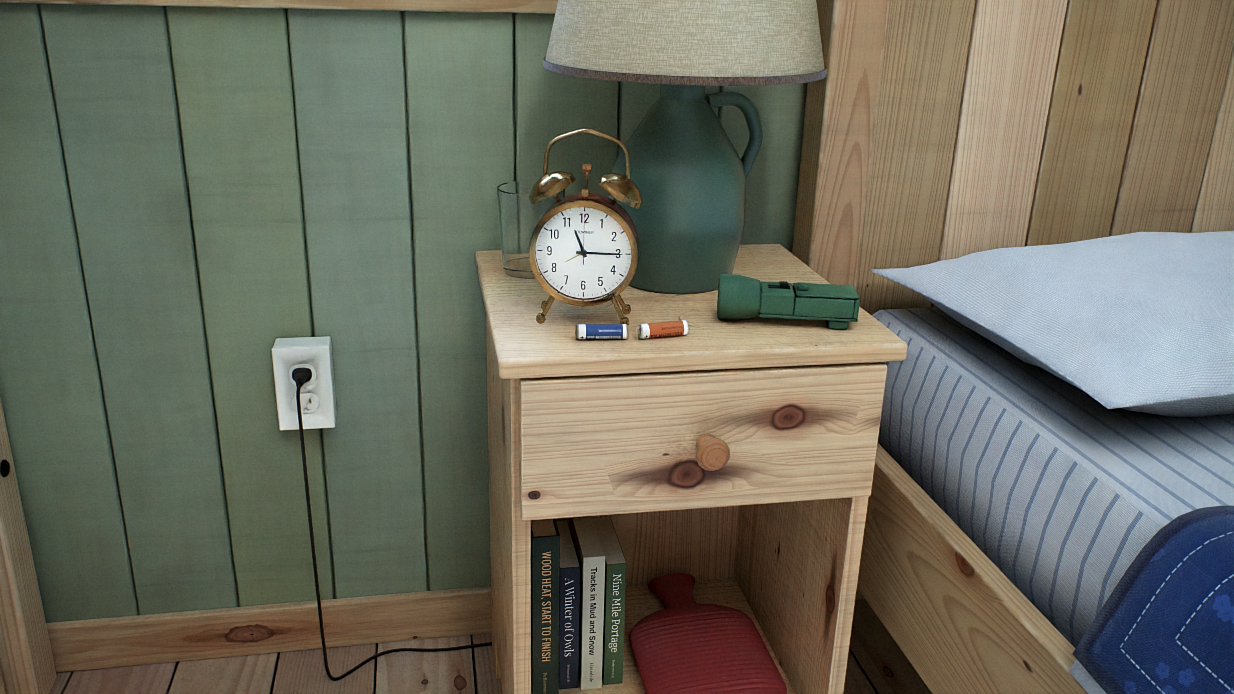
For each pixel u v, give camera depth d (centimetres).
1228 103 136.8
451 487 143.0
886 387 126.6
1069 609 91.3
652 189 107.2
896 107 128.4
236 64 118.7
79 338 126.4
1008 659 93.2
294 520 140.4
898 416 123.8
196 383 131.1
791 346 97.4
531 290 111.8
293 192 124.9
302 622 144.9
